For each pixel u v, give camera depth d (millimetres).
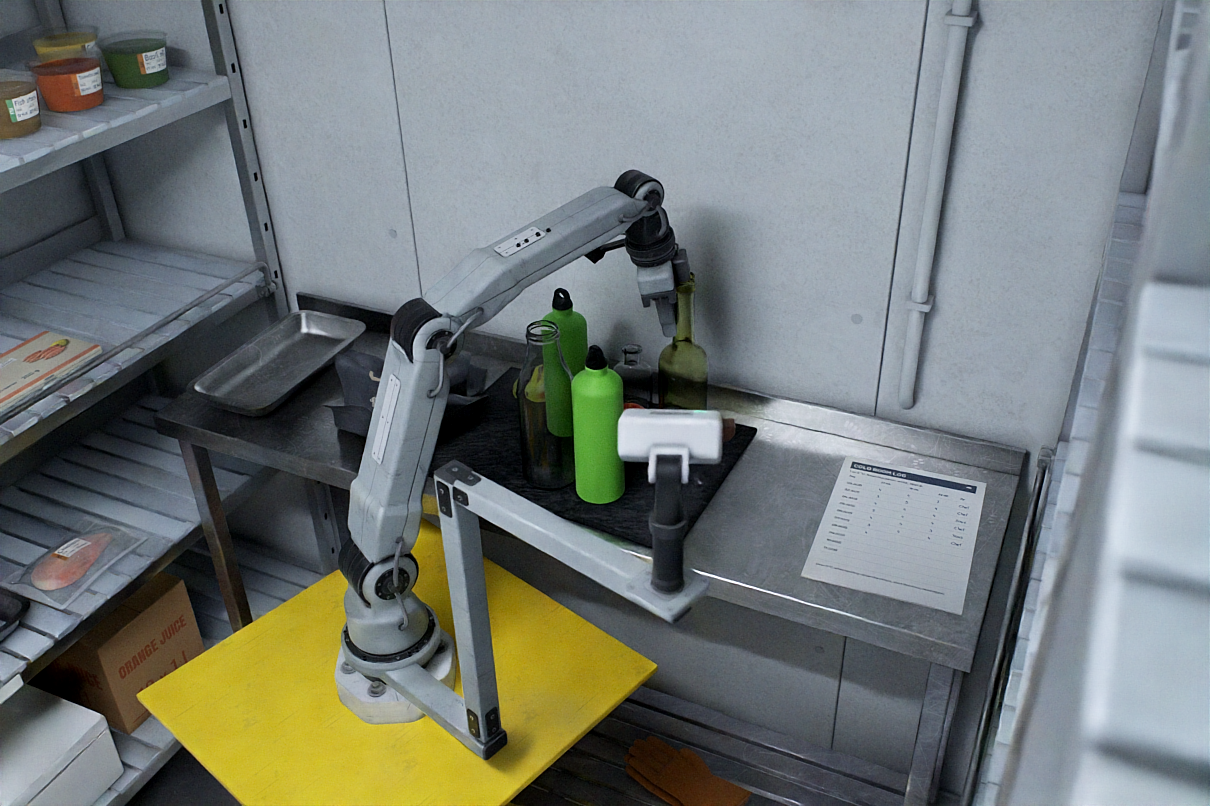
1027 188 1457
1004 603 1808
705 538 1546
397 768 1464
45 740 1945
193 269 2129
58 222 2182
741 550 1522
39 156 1605
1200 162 350
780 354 1753
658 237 1468
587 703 1551
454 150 1829
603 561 1047
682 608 990
